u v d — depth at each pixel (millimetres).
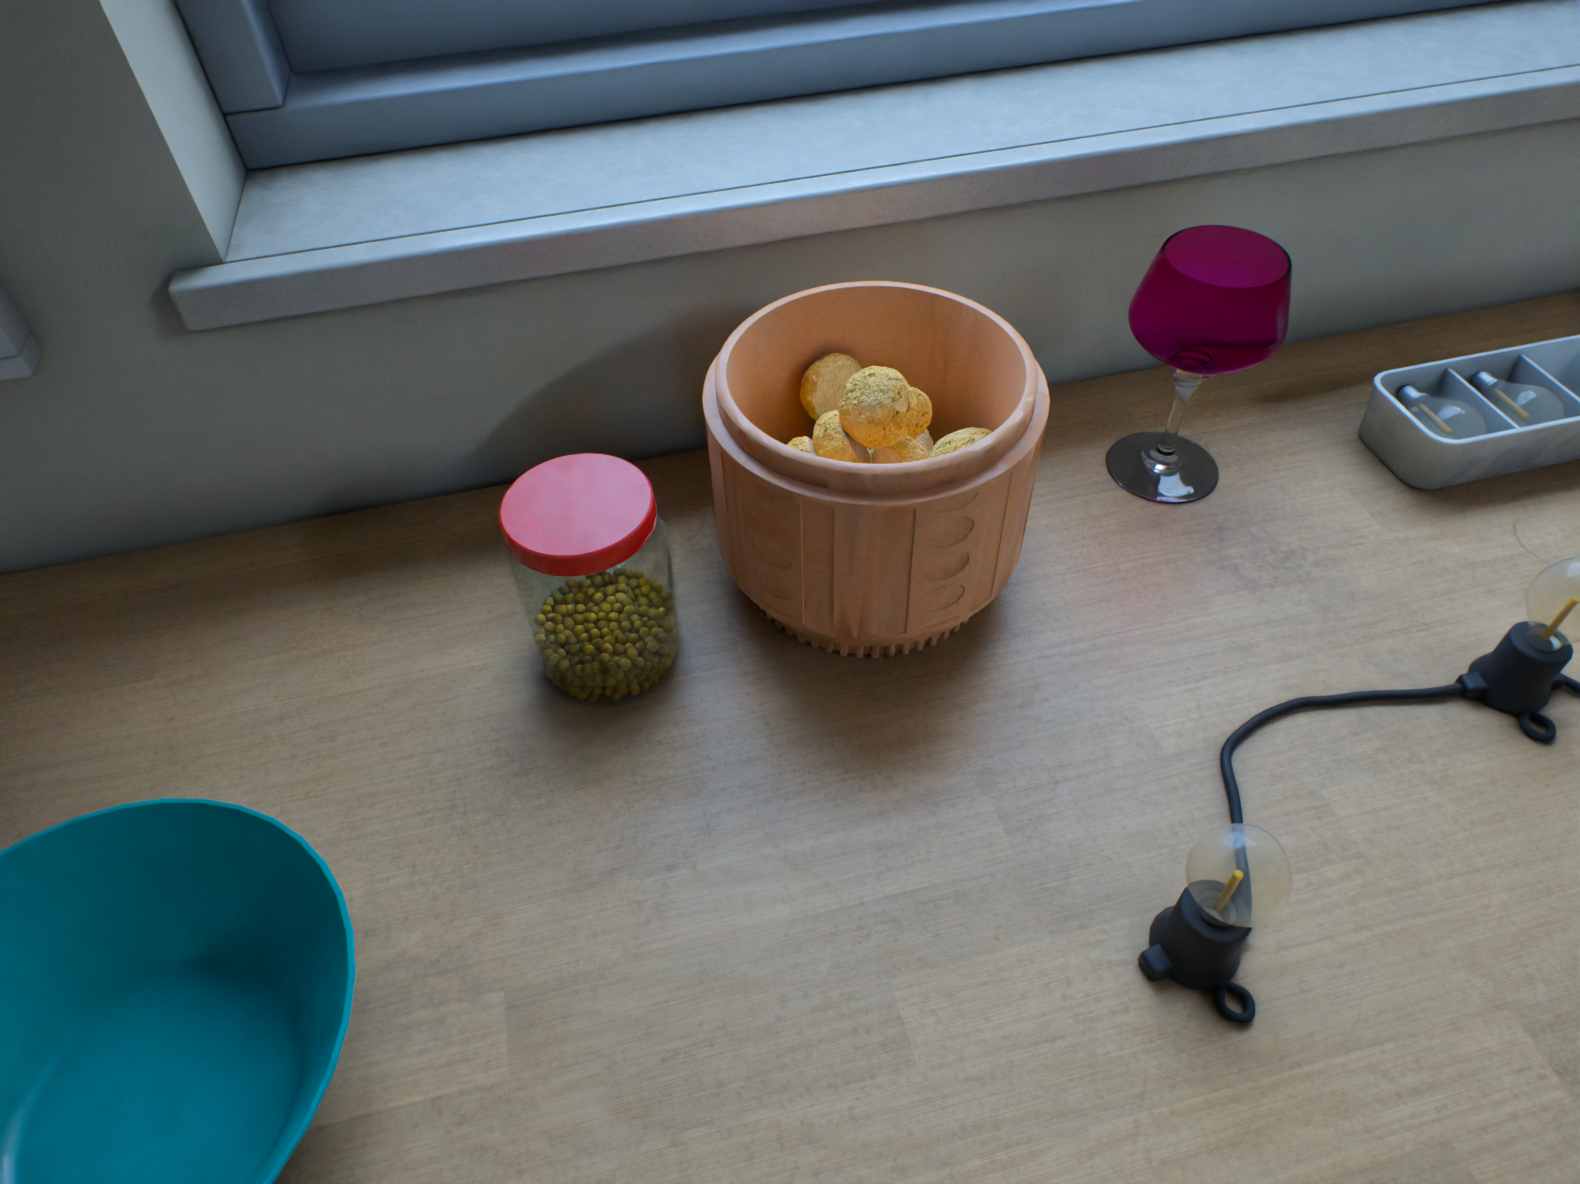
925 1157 460
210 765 615
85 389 656
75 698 653
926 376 678
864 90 755
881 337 670
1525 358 768
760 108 740
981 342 632
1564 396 743
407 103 692
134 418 678
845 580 576
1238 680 631
